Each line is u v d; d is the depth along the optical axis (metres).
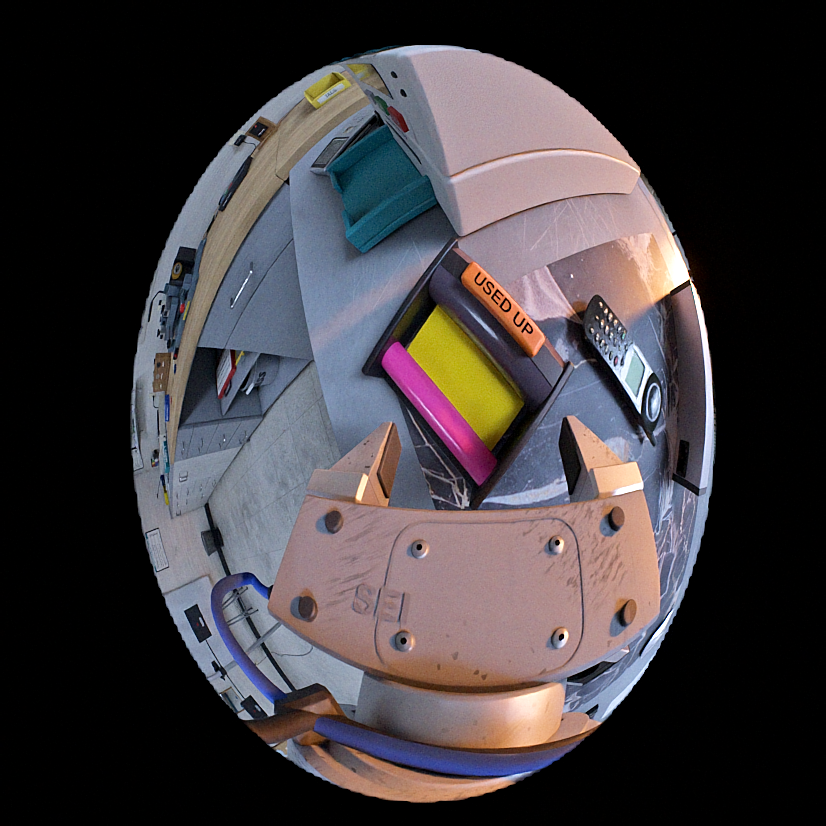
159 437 0.695
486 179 0.112
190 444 0.809
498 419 0.166
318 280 0.222
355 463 0.099
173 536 1.201
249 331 0.640
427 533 0.059
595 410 0.156
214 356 0.966
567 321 0.158
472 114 0.060
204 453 1.041
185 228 0.263
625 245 0.125
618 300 0.138
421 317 0.180
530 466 0.175
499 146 0.084
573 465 0.083
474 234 0.176
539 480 0.174
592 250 0.142
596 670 0.100
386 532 0.061
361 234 0.172
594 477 0.065
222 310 0.457
